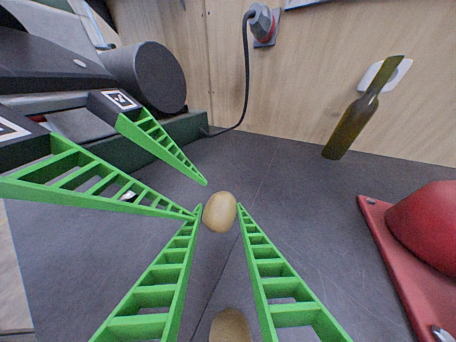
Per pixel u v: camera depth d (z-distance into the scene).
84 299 0.138
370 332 0.118
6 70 0.056
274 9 0.344
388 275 0.153
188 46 0.527
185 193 0.269
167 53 0.322
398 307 0.132
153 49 0.292
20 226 0.208
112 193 0.270
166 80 0.341
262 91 0.481
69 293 0.142
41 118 0.201
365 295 0.139
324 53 0.351
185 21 0.481
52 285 0.147
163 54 0.314
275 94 0.465
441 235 0.131
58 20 0.173
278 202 0.248
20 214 0.228
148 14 0.538
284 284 0.065
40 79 0.067
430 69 0.285
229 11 0.402
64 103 0.080
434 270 0.148
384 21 0.281
